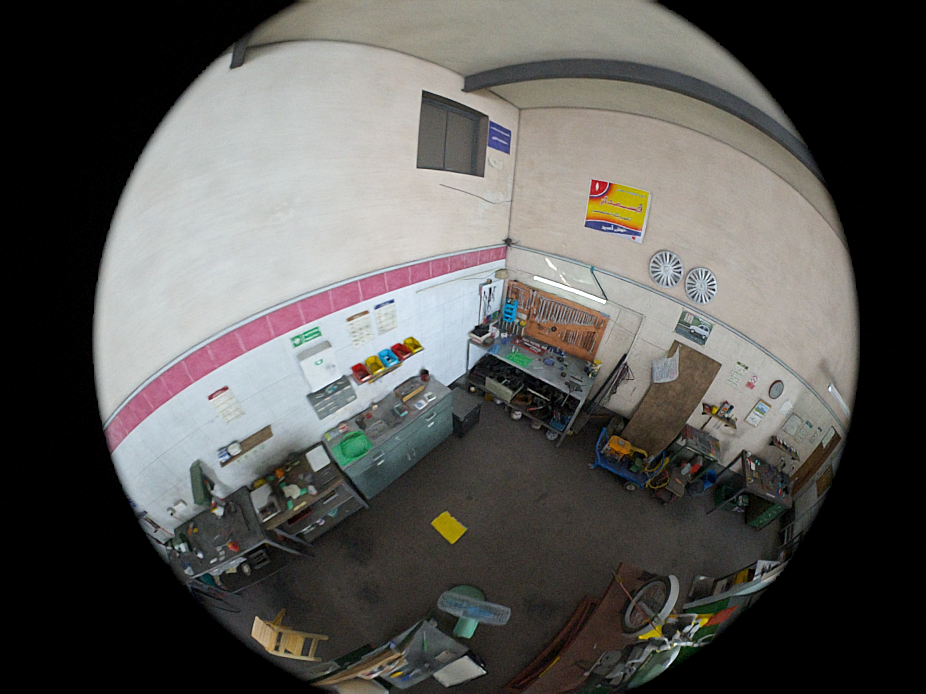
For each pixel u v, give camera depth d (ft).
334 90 2.324
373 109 3.301
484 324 10.740
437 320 8.472
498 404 11.711
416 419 7.206
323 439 5.892
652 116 3.755
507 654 2.211
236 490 3.403
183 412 2.090
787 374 3.114
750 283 3.982
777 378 3.574
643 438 8.442
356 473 5.719
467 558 5.509
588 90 3.811
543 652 2.092
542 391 11.033
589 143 5.880
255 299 3.407
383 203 4.972
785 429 3.048
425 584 4.533
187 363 2.192
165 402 1.605
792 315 2.663
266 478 4.280
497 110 5.868
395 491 7.408
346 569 4.359
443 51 2.686
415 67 3.087
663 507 6.275
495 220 8.736
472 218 7.699
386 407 7.369
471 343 10.498
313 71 1.600
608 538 5.743
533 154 7.382
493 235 9.054
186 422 2.151
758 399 4.417
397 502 7.038
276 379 4.326
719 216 4.052
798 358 2.574
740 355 4.915
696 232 4.935
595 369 8.933
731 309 4.860
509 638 2.820
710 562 2.849
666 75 1.359
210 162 1.260
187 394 2.216
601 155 5.874
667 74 1.317
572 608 3.573
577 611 3.367
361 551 5.115
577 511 6.935
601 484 7.840
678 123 3.264
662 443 7.834
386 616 3.197
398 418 7.051
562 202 7.710
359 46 1.723
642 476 7.313
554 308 9.778
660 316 6.969
